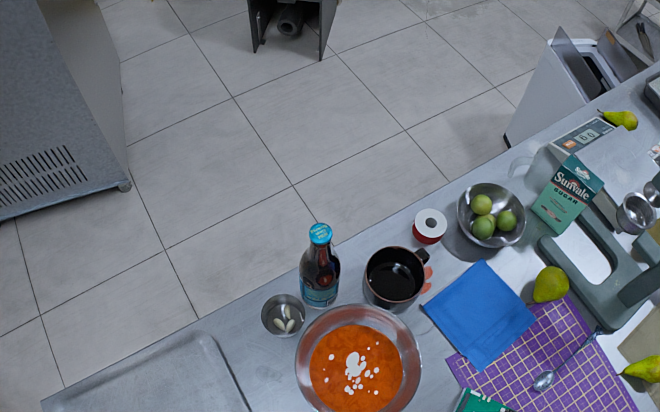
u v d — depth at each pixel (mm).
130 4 2745
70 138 1630
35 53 1276
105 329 1757
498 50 2529
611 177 974
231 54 2486
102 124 1675
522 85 2398
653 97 1172
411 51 2503
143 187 2075
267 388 831
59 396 747
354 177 2101
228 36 2560
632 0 2201
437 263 950
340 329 855
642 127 1141
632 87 1217
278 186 2077
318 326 829
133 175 2107
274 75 2405
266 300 913
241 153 2163
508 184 1043
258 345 870
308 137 2207
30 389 1623
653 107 1182
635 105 1181
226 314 898
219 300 1825
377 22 2621
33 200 1837
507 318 881
